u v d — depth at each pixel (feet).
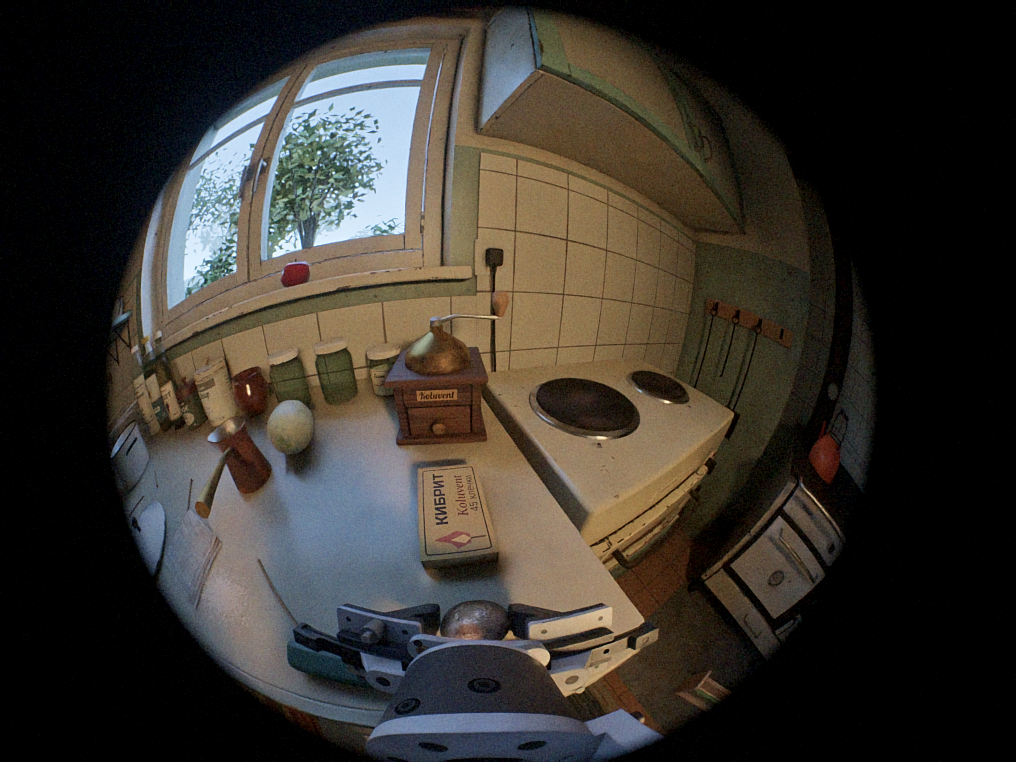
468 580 0.527
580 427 1.113
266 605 0.268
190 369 0.911
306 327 1.355
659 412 1.281
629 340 2.511
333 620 0.334
